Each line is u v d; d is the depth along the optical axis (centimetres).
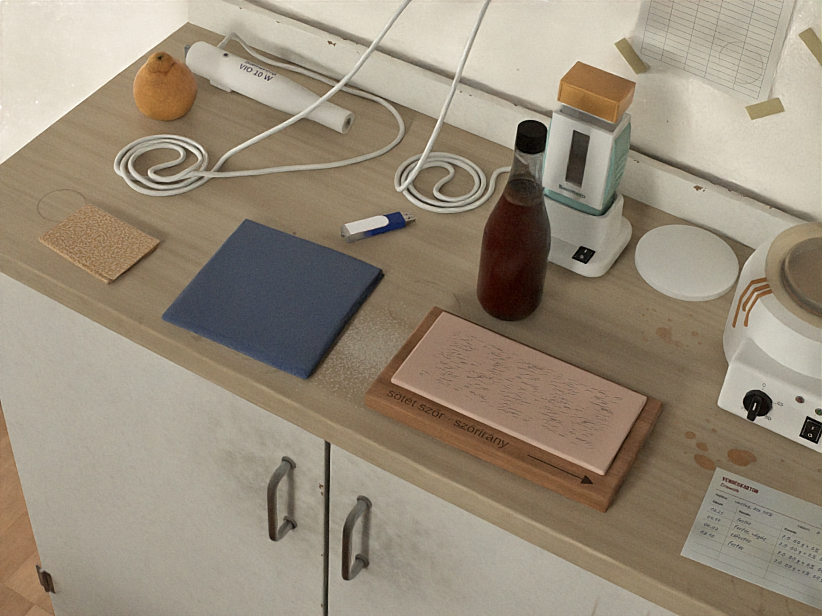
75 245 134.3
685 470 119.4
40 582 185.8
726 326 128.6
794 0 125.1
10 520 213.6
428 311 131.6
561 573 120.3
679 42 134.7
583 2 137.9
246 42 161.4
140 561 163.9
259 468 136.0
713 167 141.8
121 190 141.7
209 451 139.2
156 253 135.2
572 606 122.5
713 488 118.1
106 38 179.9
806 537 114.7
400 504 126.8
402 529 129.2
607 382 122.6
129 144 146.3
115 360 138.2
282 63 158.4
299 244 135.8
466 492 116.8
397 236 138.9
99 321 131.4
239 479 139.4
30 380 150.9
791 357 119.0
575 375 123.0
